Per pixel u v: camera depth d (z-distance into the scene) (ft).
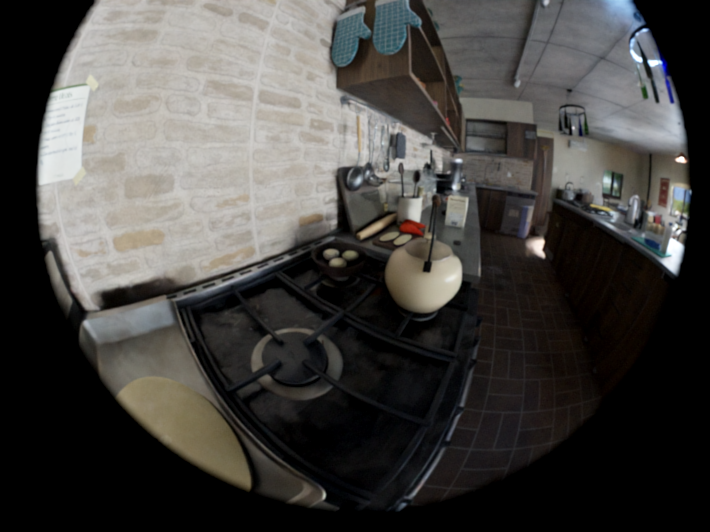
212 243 1.259
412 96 2.469
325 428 0.348
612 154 7.792
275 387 0.541
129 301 0.449
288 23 1.485
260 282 1.434
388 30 1.615
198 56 0.873
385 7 1.573
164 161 0.854
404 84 2.062
